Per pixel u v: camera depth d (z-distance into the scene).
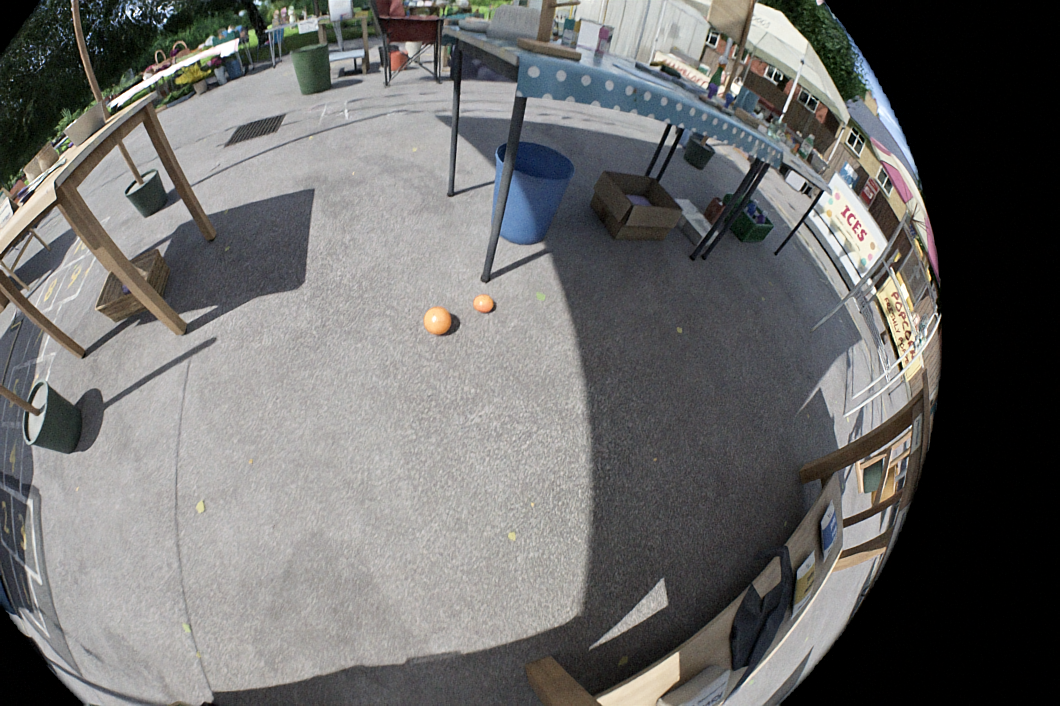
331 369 0.864
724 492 0.626
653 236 1.182
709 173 1.796
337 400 0.815
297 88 2.482
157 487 0.633
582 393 0.829
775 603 0.243
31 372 0.758
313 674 0.416
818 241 1.623
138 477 0.637
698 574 0.505
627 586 0.532
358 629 0.503
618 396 0.821
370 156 1.508
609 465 0.716
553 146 1.646
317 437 0.759
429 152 1.527
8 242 0.271
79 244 1.300
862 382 0.725
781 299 1.070
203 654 0.380
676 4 2.632
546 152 1.006
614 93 0.459
